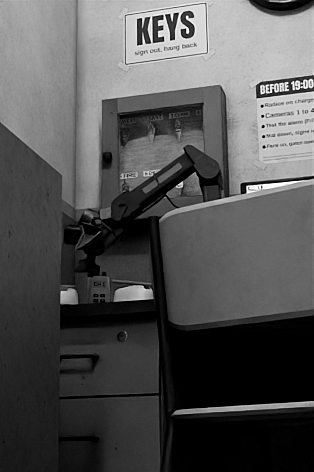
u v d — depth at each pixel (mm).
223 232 1507
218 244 1512
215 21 2915
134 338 2102
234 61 2861
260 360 2559
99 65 2993
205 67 2884
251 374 2556
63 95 2860
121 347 2105
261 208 1468
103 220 2314
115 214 2305
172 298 1559
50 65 2766
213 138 2716
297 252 1424
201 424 1503
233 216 1498
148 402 2055
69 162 2864
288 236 1436
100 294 2340
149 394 2267
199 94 2766
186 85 2886
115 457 2043
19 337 1448
